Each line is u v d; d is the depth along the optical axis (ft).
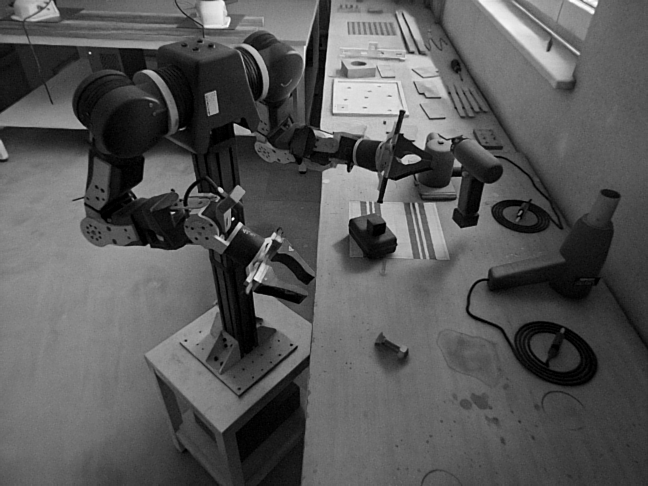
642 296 2.888
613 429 2.380
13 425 5.129
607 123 3.311
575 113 3.752
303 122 8.700
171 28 7.804
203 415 3.573
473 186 3.234
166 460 4.844
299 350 4.043
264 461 4.359
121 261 7.237
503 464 2.228
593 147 3.476
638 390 2.561
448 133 5.095
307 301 6.630
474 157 3.116
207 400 3.654
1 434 5.049
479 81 6.291
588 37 3.604
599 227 2.811
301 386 5.546
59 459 4.844
